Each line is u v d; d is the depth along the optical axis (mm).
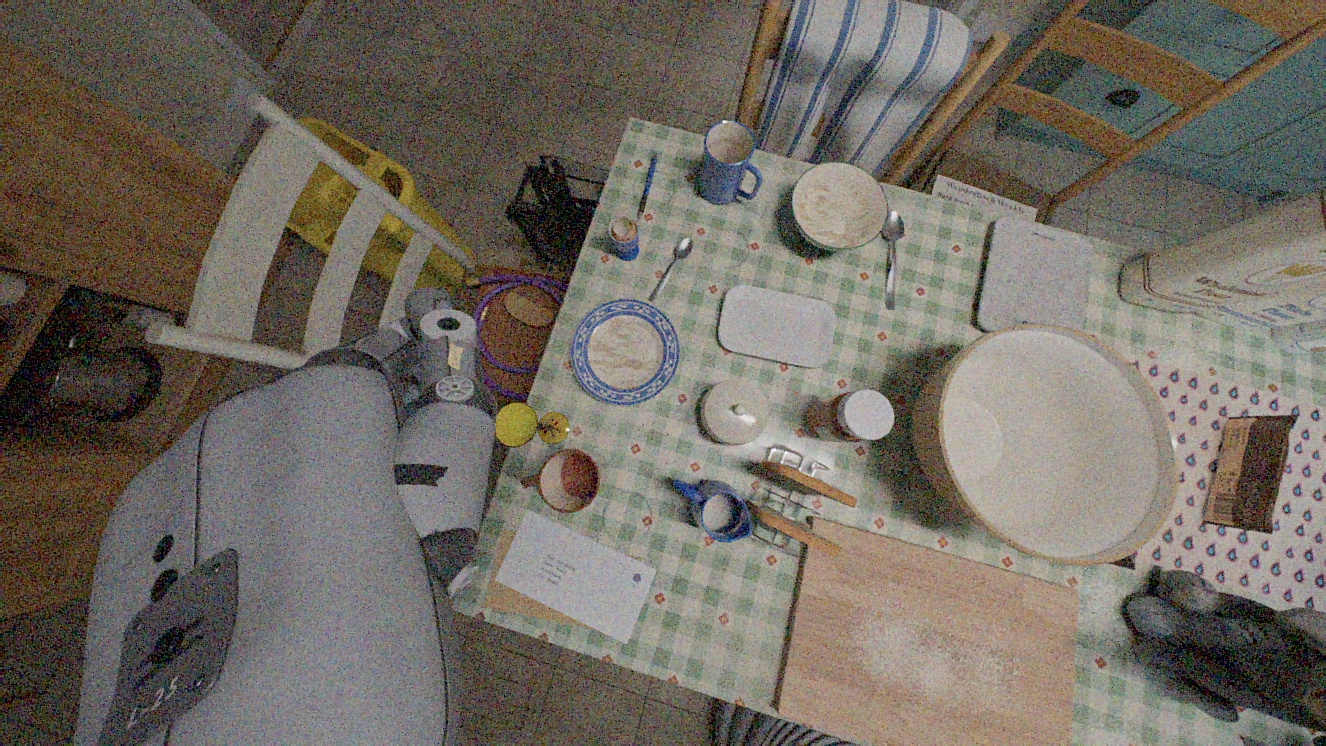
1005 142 1517
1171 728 479
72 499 1029
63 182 874
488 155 1491
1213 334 576
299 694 82
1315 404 557
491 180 1470
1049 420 501
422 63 1569
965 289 587
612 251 595
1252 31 1028
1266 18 610
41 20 1023
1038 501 478
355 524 108
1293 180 1335
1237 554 514
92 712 90
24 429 1047
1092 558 387
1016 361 493
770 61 1583
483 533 517
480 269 924
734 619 499
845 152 688
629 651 491
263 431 125
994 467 527
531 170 1082
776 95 636
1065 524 440
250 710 80
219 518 108
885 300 582
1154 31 1078
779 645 493
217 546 104
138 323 1148
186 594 97
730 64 1579
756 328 566
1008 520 466
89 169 903
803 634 480
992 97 846
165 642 91
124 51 1169
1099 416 460
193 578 99
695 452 539
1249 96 1158
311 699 83
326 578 97
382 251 1016
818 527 504
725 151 583
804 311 572
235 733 78
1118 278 592
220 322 474
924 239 603
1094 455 463
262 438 124
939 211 612
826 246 533
